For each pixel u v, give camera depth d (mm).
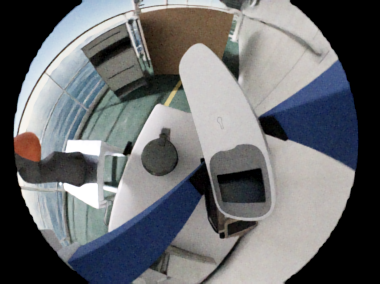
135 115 1025
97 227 600
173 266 141
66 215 515
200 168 63
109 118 1021
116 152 553
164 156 242
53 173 156
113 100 1106
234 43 1794
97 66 515
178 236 222
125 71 751
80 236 443
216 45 731
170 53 891
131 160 294
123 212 240
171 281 123
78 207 641
